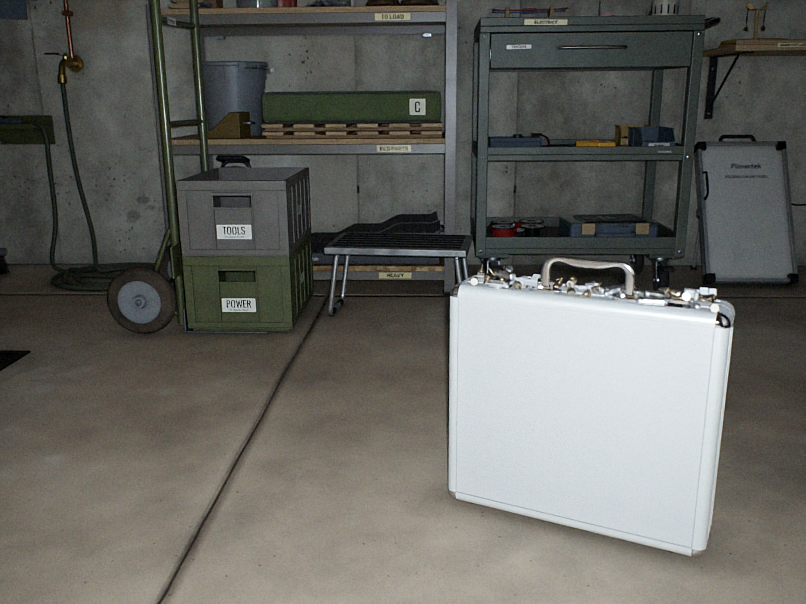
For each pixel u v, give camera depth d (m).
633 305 1.044
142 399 1.704
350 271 2.569
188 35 2.854
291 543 1.150
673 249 2.493
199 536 1.170
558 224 2.918
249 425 1.564
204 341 2.106
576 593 1.029
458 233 3.005
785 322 2.239
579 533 1.170
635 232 2.557
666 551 1.122
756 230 2.692
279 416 1.607
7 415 1.623
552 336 1.102
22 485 1.328
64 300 2.546
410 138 2.446
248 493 1.296
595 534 1.167
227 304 2.149
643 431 1.074
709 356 1.008
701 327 1.004
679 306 1.027
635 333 1.046
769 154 2.746
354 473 1.362
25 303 2.512
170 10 2.375
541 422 1.143
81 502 1.271
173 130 2.949
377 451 1.445
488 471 1.205
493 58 2.358
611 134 2.880
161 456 1.432
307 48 2.847
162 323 2.142
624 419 1.083
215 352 2.014
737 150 2.755
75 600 1.023
